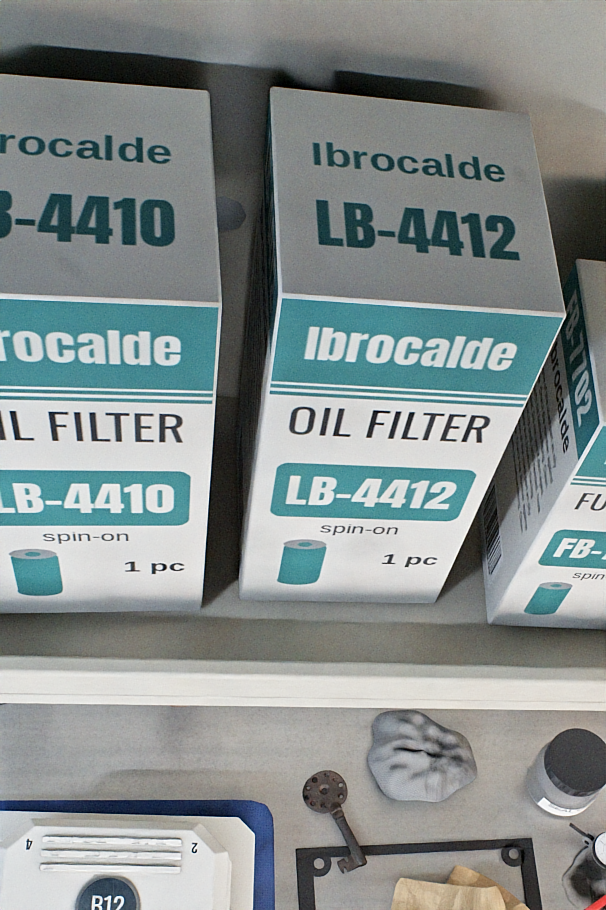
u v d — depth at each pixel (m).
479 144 0.529
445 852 1.136
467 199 0.512
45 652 0.664
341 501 0.610
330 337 0.492
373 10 0.525
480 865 1.137
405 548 0.661
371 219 0.495
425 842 1.137
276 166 0.498
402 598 0.717
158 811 1.089
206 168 0.490
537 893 1.132
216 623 0.693
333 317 0.481
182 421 0.524
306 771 1.147
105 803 1.083
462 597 0.734
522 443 0.668
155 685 0.650
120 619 0.682
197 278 0.462
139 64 0.542
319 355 0.502
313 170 0.502
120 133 0.490
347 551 0.658
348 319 0.482
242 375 0.695
